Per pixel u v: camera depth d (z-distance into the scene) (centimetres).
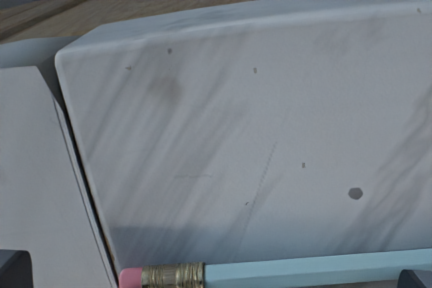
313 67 12.6
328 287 15.5
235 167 13.6
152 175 13.5
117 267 14.8
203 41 12.1
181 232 14.4
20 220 13.8
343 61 12.6
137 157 13.3
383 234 14.8
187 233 14.4
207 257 14.8
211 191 13.9
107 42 12.0
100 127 12.8
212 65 12.4
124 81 12.3
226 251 14.7
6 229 13.9
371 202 14.4
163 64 12.2
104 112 12.7
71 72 12.1
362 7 12.1
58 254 14.4
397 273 14.6
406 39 12.4
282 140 13.4
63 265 14.6
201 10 14.3
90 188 13.6
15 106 12.4
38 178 13.3
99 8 50.7
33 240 14.1
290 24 12.1
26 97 12.3
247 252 14.8
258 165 13.6
